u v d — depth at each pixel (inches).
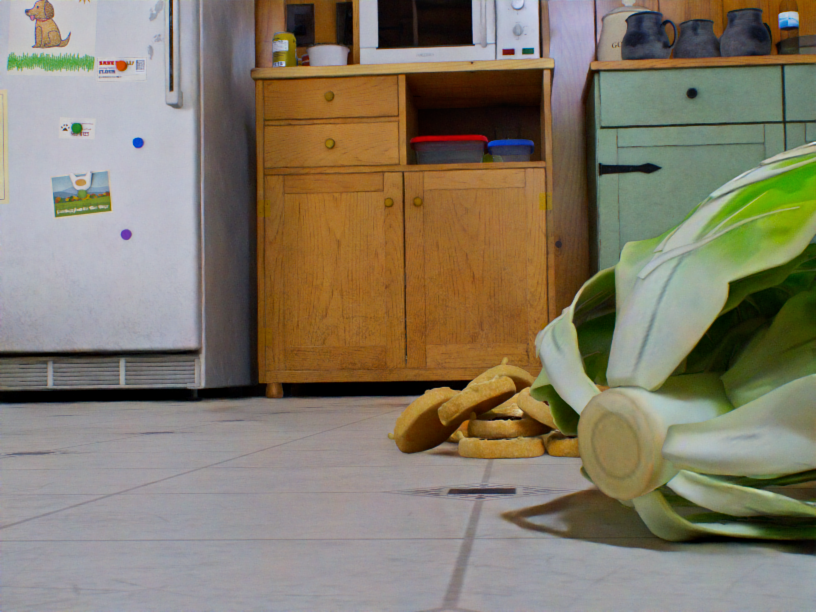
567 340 16.52
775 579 12.59
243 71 143.99
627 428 14.75
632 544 15.33
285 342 132.27
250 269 145.72
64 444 41.85
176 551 15.33
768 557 14.08
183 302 120.90
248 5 147.47
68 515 19.63
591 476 15.32
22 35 123.48
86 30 122.97
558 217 149.09
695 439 14.24
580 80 149.71
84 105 122.64
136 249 121.52
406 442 33.59
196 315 121.07
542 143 141.00
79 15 123.11
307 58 145.09
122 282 121.46
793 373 15.15
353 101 132.89
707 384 15.41
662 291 14.99
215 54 130.39
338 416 67.45
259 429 51.78
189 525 18.04
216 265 129.04
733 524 15.97
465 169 131.78
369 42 135.88
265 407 91.08
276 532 17.07
